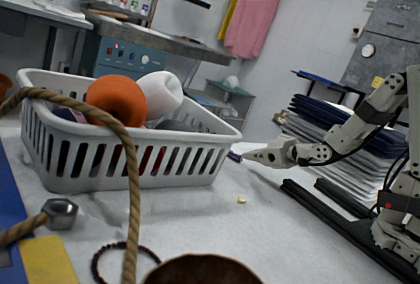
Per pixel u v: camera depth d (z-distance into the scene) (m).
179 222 0.401
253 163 0.679
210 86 3.483
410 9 2.076
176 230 0.384
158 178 0.445
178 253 0.349
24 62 2.392
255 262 0.379
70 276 0.261
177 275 0.253
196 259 0.257
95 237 0.330
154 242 0.352
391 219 0.458
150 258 0.328
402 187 0.436
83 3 2.442
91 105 0.373
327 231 0.509
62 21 1.838
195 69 3.277
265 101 3.321
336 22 2.799
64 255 0.278
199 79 3.360
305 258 0.420
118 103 0.380
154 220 0.388
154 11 2.732
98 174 0.387
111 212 0.375
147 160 0.460
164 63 2.350
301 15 3.058
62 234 0.319
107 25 2.008
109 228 0.349
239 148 0.738
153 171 0.462
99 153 0.409
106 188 0.405
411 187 0.429
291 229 0.478
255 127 3.401
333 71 2.798
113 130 0.357
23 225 0.279
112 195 0.406
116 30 2.052
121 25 2.044
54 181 0.365
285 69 3.161
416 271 0.428
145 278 0.223
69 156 0.354
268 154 0.567
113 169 0.457
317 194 0.638
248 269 0.251
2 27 1.718
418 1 2.107
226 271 0.258
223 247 0.385
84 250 0.309
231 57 2.778
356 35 2.616
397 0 2.135
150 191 0.445
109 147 0.375
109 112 0.398
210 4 3.051
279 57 3.219
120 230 0.352
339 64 2.761
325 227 0.520
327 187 0.645
